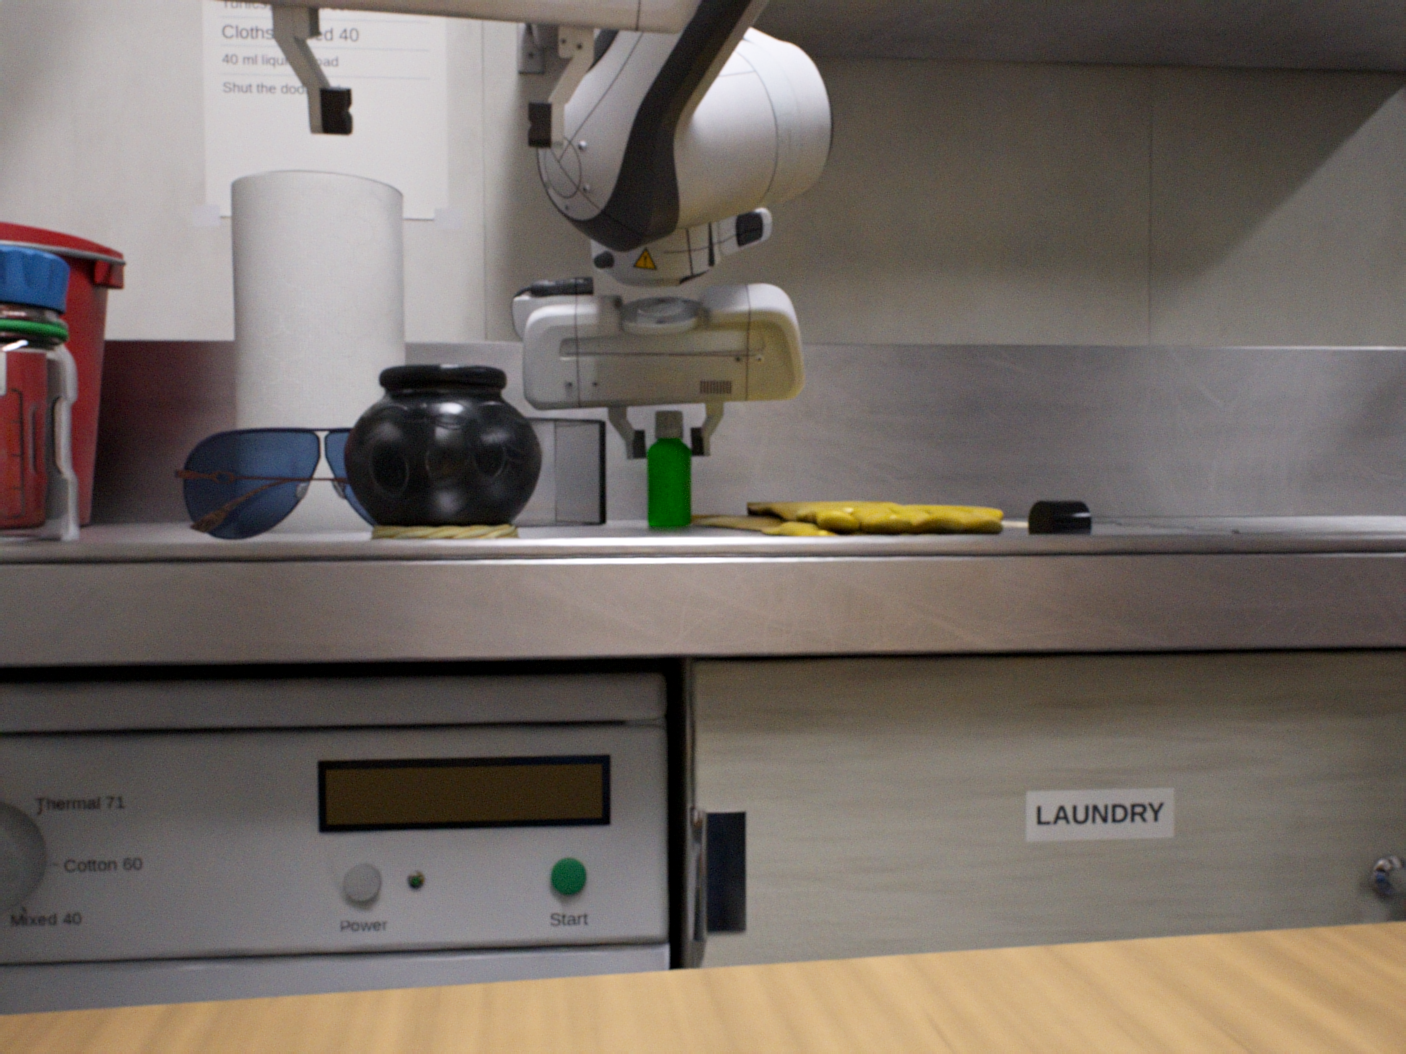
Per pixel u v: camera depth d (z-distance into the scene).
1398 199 1.124
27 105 1.023
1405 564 0.495
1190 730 0.516
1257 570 0.490
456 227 1.054
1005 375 1.086
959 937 0.511
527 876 0.525
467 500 0.502
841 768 0.505
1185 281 1.110
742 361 0.826
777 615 0.475
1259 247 1.115
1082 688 0.512
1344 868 0.524
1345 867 0.524
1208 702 0.516
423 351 1.044
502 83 1.054
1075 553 0.485
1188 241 1.109
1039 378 1.089
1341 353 1.111
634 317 0.814
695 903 0.496
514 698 0.523
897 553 0.478
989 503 1.089
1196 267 1.111
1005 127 1.092
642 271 0.767
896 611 0.478
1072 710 0.512
